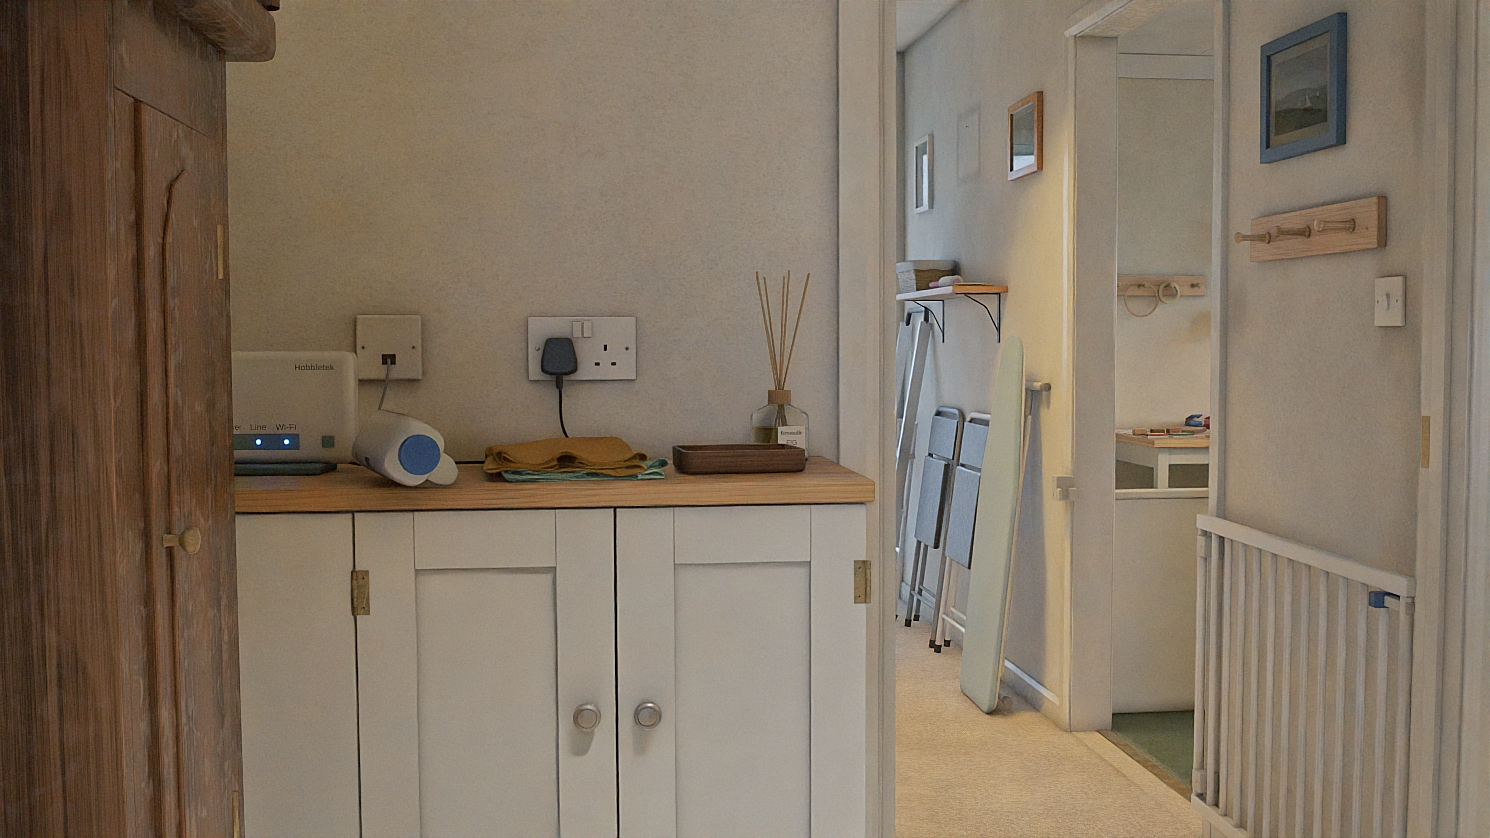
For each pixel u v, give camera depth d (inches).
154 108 44.16
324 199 73.81
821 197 76.63
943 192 216.93
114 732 41.22
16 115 39.97
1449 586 83.11
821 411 77.28
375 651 61.85
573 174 75.13
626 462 65.53
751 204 76.24
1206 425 249.19
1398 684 90.16
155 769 44.10
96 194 40.33
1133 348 249.69
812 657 63.98
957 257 209.25
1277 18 111.52
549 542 62.42
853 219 76.21
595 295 75.61
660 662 63.24
